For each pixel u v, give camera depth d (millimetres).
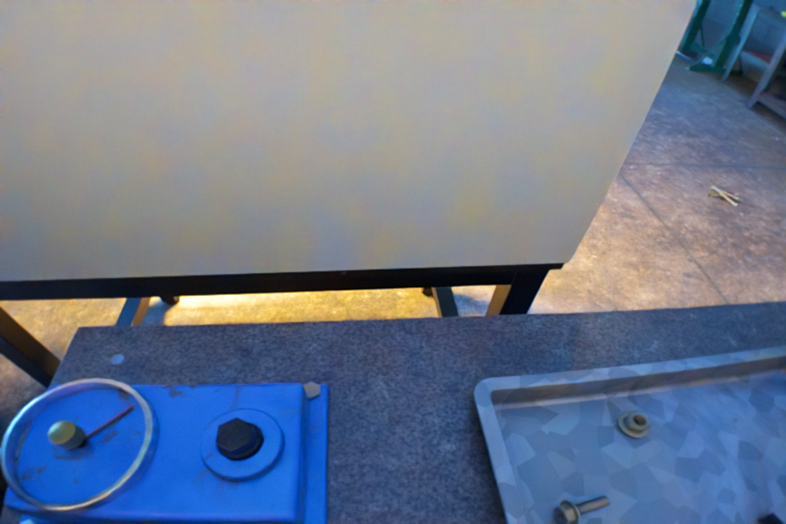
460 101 391
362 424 319
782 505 260
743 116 2912
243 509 226
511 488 258
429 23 333
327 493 280
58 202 447
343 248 538
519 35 345
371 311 1474
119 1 298
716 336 383
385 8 322
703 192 2095
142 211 468
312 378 347
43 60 325
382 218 502
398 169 448
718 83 3448
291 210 482
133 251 516
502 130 418
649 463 293
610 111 407
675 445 302
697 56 4002
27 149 391
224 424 239
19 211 451
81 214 463
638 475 286
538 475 288
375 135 414
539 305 1510
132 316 1167
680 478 283
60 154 400
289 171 440
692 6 324
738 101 3146
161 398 276
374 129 409
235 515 224
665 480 283
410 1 319
